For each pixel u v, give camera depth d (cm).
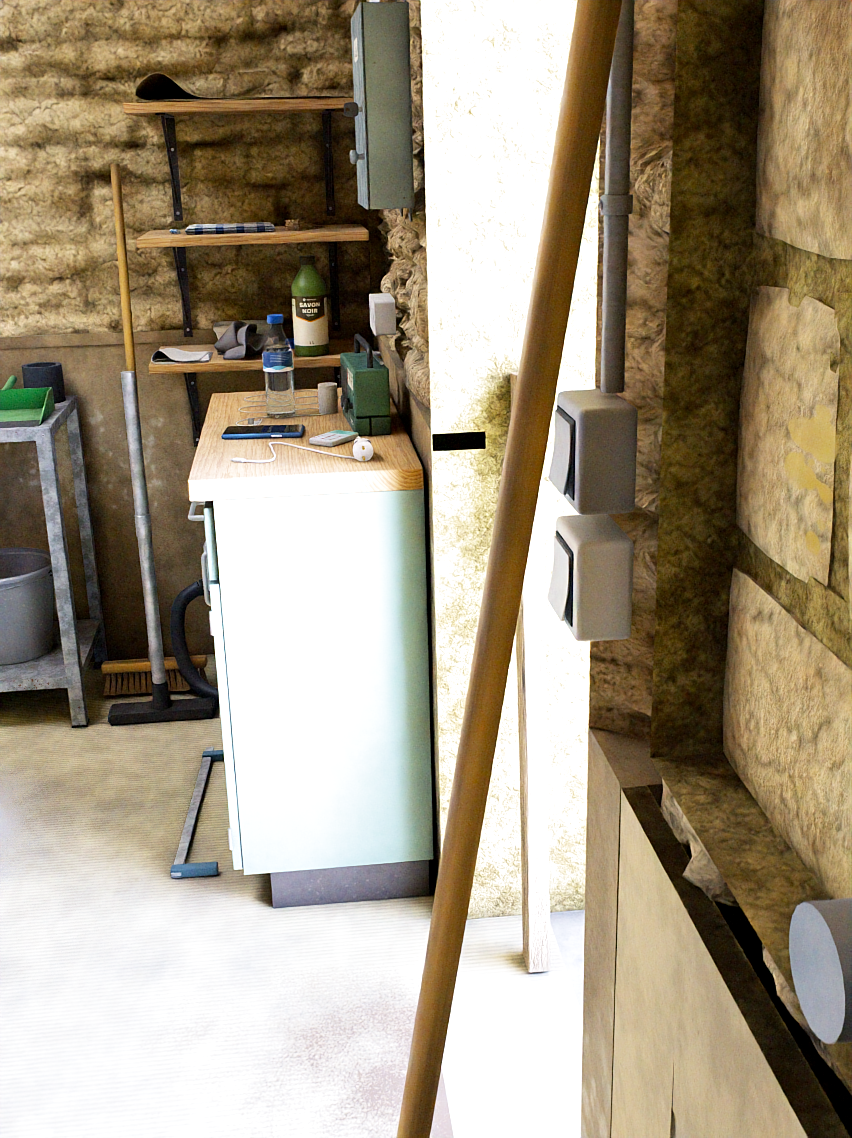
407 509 216.9
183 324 330.2
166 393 336.2
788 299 67.0
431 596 222.4
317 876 238.2
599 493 81.1
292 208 326.6
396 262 254.8
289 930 232.6
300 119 319.8
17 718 323.8
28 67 309.3
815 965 49.4
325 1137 183.4
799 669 67.4
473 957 223.5
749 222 71.7
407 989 215.1
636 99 83.4
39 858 258.8
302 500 214.3
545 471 208.0
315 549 217.4
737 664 77.1
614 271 79.5
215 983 218.3
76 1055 201.7
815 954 49.3
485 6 184.1
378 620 222.8
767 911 65.5
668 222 81.0
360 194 226.1
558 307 68.9
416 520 217.7
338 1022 207.5
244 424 252.9
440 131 189.0
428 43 184.9
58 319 328.1
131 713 317.6
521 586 74.4
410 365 234.3
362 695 227.2
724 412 75.1
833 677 63.7
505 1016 208.3
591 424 79.6
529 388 70.3
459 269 195.9
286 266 331.1
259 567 217.3
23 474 339.0
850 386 60.6
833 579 64.2
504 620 74.5
